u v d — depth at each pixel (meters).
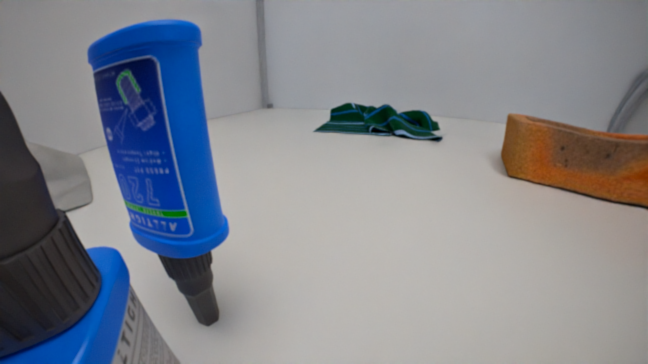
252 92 0.853
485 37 0.546
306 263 0.127
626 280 0.085
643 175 0.142
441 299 0.099
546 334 0.069
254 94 0.865
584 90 0.449
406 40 0.645
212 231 0.066
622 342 0.063
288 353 0.080
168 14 0.493
